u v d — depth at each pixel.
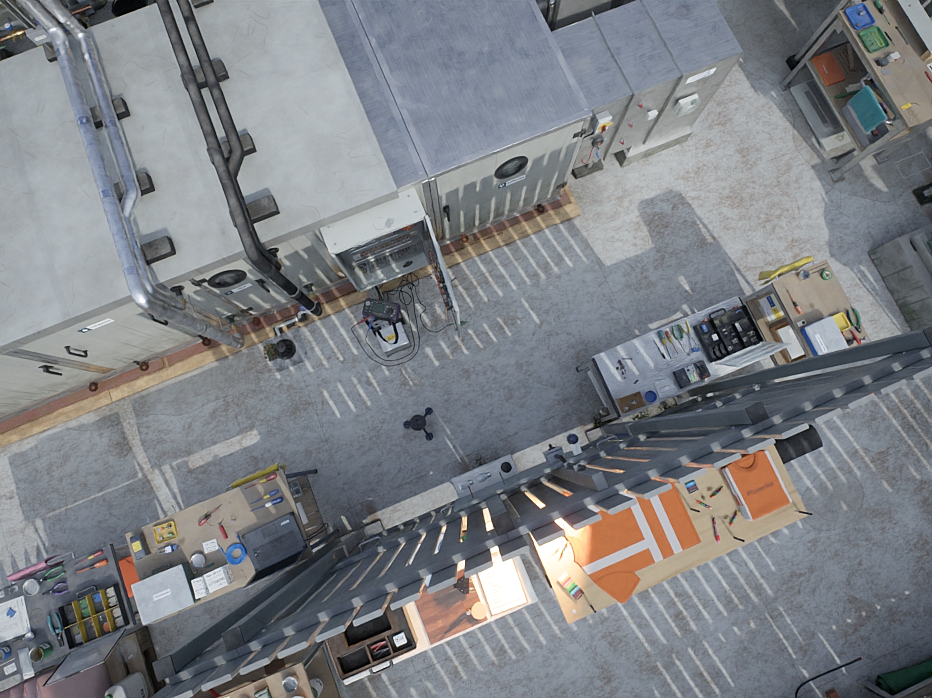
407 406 4.010
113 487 3.925
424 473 3.929
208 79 2.930
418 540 2.740
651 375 3.535
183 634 3.757
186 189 2.977
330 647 2.956
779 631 3.736
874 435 3.954
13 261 2.916
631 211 4.252
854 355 2.256
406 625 2.972
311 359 4.073
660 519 3.091
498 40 3.237
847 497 3.882
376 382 4.041
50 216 2.951
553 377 4.039
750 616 3.754
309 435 3.979
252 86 3.066
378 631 3.030
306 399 4.023
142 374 4.035
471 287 4.158
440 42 3.237
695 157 4.325
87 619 3.057
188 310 3.483
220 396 4.031
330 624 1.662
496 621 3.760
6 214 2.951
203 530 3.119
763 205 4.254
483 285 4.160
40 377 3.532
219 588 2.995
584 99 3.167
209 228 2.948
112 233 2.696
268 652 1.630
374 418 3.997
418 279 4.155
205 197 2.972
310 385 4.040
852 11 3.676
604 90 3.330
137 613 3.423
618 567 3.049
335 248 3.079
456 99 3.174
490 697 3.679
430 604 3.081
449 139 3.132
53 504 3.908
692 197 4.268
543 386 4.029
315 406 4.014
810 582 3.788
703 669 3.699
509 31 3.247
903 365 1.875
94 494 3.918
